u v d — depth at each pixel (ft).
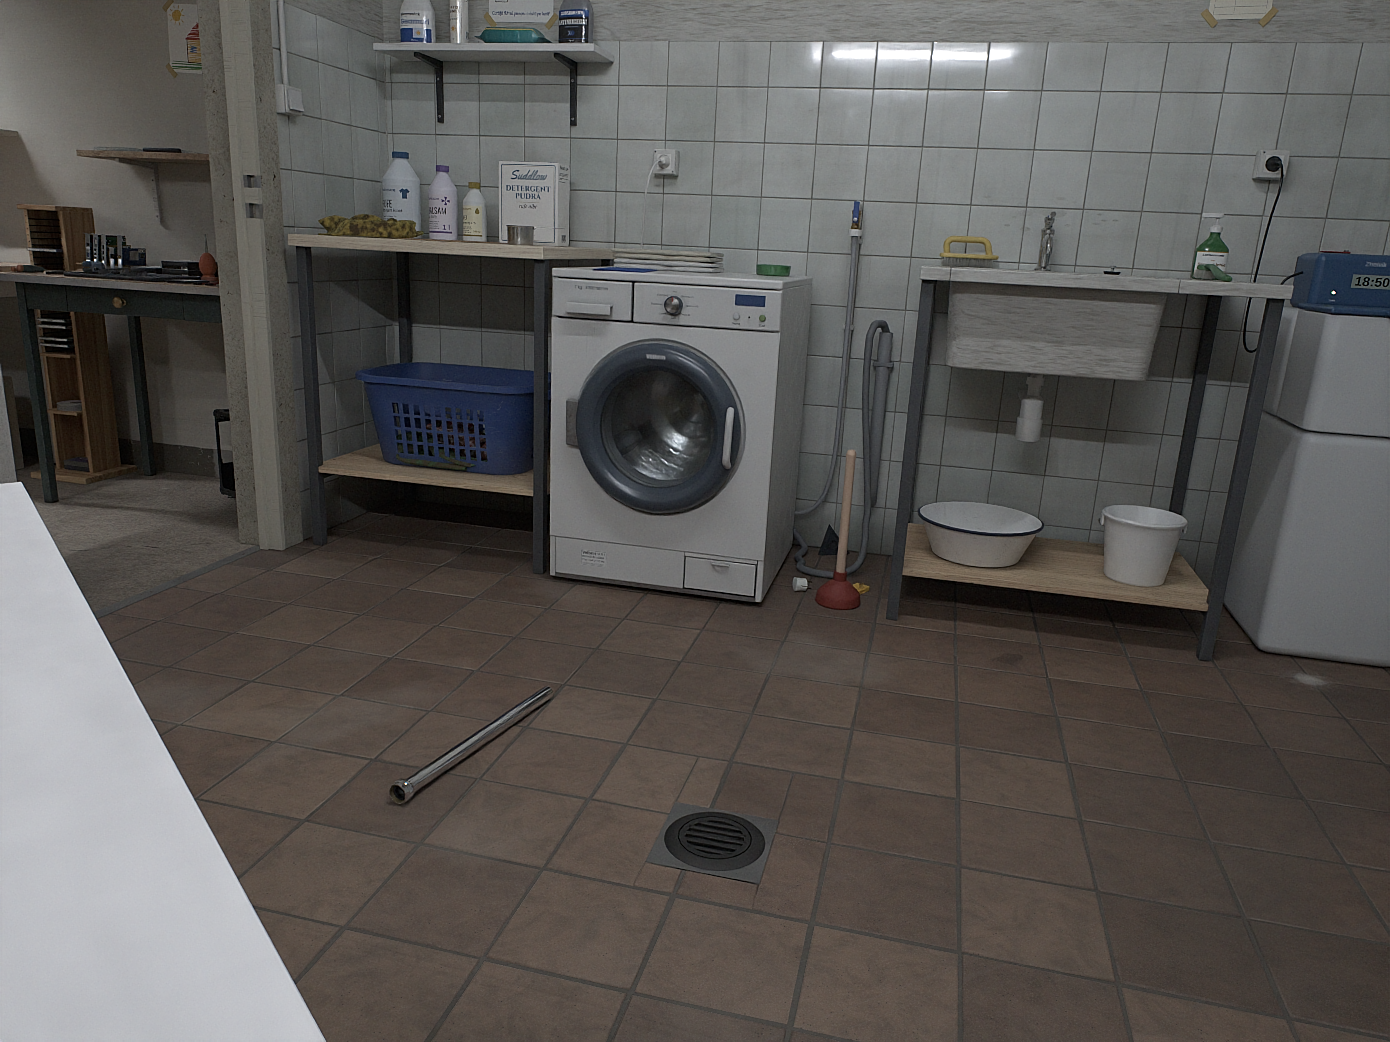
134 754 0.661
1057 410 9.566
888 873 5.030
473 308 10.768
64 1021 0.439
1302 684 7.602
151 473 12.048
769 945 4.468
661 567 8.731
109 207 11.555
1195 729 6.766
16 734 0.679
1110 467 9.579
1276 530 8.000
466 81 10.163
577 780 5.750
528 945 4.386
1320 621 7.957
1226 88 8.567
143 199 11.419
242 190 8.661
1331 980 4.416
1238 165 8.689
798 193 9.646
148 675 6.807
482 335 10.821
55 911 0.508
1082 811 5.683
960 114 9.124
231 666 6.997
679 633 7.998
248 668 6.979
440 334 10.940
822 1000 4.153
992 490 9.907
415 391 9.393
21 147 11.641
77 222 11.171
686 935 4.505
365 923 4.475
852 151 9.430
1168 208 8.904
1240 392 9.137
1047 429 9.633
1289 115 8.504
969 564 8.515
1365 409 7.502
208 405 11.907
